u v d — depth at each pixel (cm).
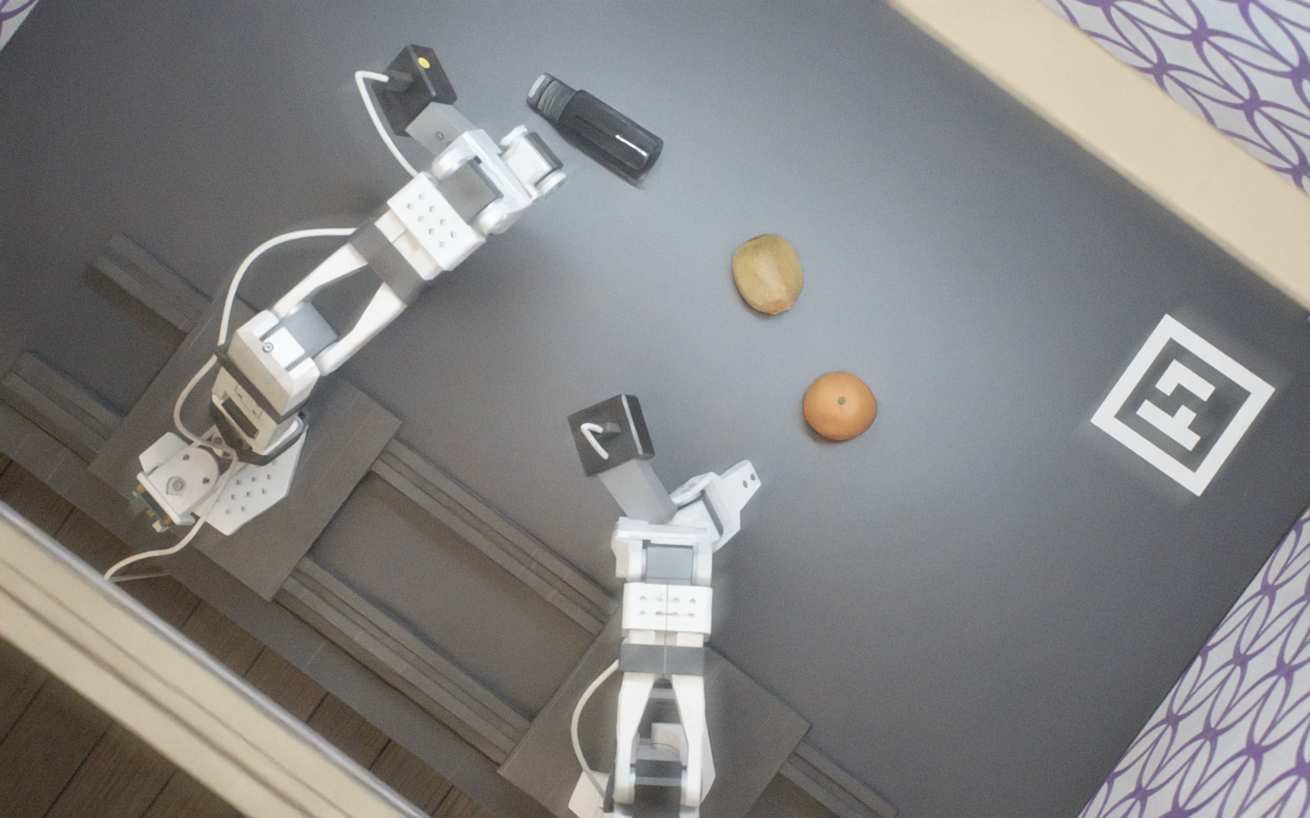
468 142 152.0
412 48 154.4
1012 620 177.2
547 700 177.1
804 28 178.4
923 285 177.9
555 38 178.4
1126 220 178.0
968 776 176.9
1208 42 150.0
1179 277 177.9
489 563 177.4
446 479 174.5
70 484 177.8
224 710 105.8
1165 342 177.7
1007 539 177.4
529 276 177.9
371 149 178.2
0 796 261.6
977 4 105.0
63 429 177.6
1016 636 177.2
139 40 178.4
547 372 177.7
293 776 105.8
